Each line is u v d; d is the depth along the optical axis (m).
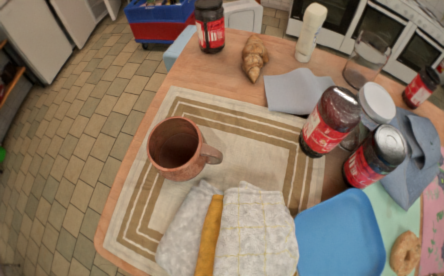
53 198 1.138
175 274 0.231
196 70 0.443
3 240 0.901
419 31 0.970
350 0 1.169
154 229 0.295
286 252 0.225
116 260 0.270
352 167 0.275
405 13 0.951
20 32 1.017
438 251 0.218
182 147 0.351
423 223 0.258
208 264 0.221
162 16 1.357
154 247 0.282
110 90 1.566
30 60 1.274
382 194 0.297
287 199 0.311
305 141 0.317
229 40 0.490
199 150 0.279
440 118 0.377
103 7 2.258
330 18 1.482
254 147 0.354
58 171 1.238
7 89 1.192
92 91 1.581
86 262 0.953
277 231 0.228
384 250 0.230
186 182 0.330
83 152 1.307
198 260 0.227
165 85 0.427
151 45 1.805
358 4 1.161
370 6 1.114
